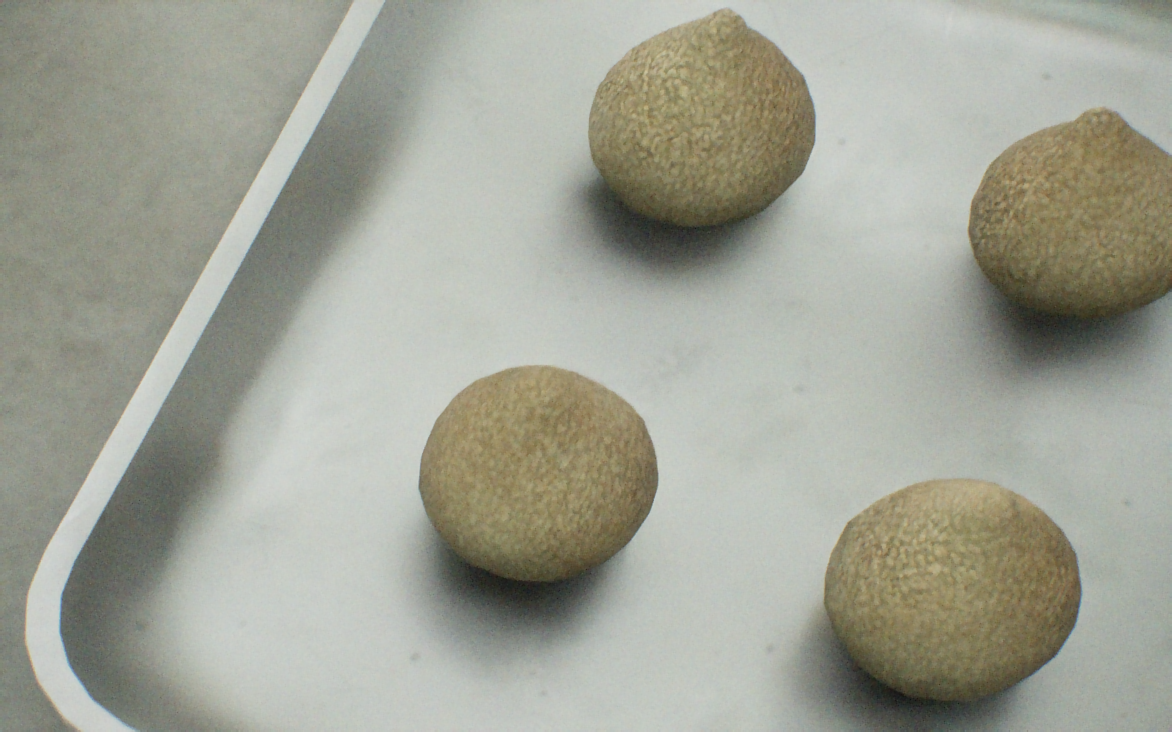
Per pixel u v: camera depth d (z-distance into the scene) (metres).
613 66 0.457
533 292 0.464
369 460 0.447
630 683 0.427
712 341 0.459
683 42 0.438
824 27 0.492
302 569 0.437
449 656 0.429
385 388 0.454
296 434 0.450
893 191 0.474
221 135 0.482
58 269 0.468
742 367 0.456
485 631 0.432
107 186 0.476
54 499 0.445
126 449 0.427
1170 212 0.434
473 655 0.430
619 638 0.431
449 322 0.461
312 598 0.435
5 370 0.457
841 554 0.413
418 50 0.482
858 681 0.427
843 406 0.452
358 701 0.426
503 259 0.467
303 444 0.449
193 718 0.420
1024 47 0.490
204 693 0.425
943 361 0.457
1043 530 0.400
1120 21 0.488
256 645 0.431
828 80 0.486
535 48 0.490
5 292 0.465
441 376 0.456
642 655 0.429
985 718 0.424
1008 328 0.460
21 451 0.450
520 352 0.458
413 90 0.480
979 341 0.459
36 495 0.445
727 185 0.448
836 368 0.456
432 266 0.467
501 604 0.434
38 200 0.475
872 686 0.427
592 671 0.428
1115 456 0.447
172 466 0.435
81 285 0.466
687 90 0.439
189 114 0.484
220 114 0.484
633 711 0.425
